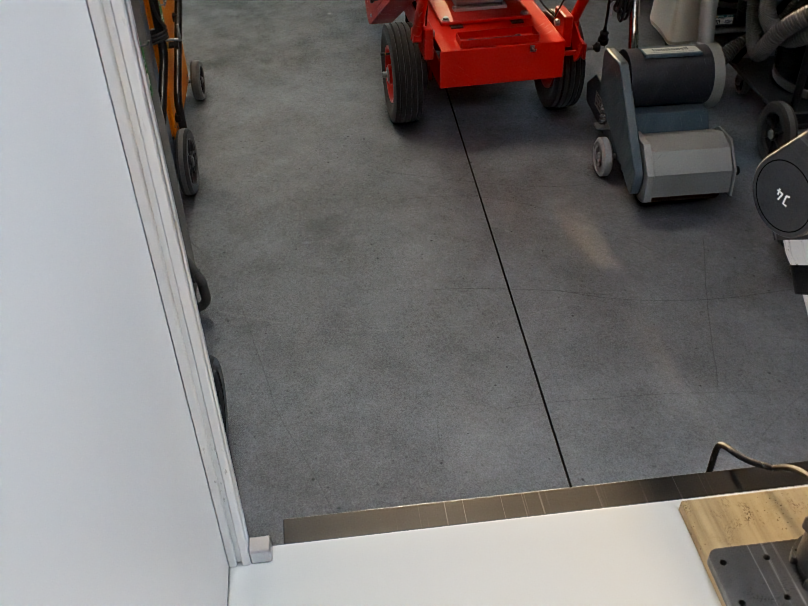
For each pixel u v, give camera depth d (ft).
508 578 2.595
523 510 2.797
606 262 7.791
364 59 11.261
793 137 8.563
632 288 7.497
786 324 7.097
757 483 2.863
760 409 6.374
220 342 7.055
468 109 10.127
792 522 2.674
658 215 8.355
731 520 2.684
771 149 8.956
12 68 1.143
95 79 1.572
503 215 8.405
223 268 7.829
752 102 10.130
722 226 8.193
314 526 2.764
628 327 7.104
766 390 6.522
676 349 6.890
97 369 1.412
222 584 2.488
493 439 6.198
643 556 2.645
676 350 6.881
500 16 9.269
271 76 10.917
